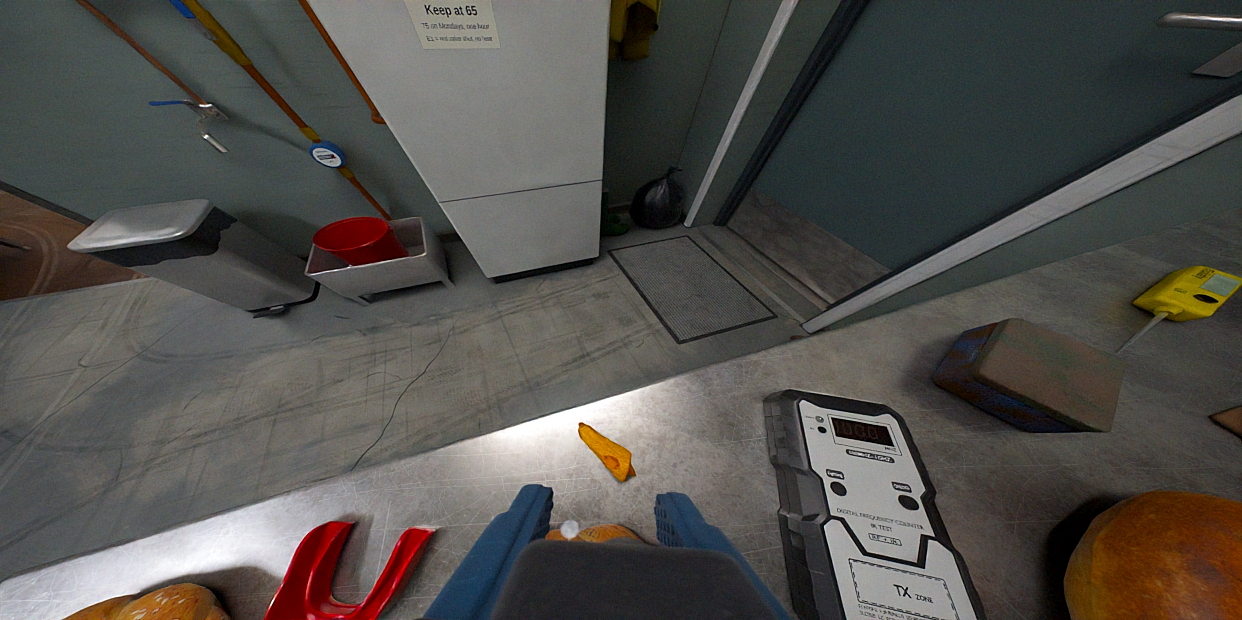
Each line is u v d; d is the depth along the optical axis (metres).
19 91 0.731
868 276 1.111
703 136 1.342
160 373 1.067
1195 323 0.242
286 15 0.746
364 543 0.145
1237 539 0.118
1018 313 0.248
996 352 0.187
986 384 0.179
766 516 0.153
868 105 0.920
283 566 0.139
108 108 0.800
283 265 1.200
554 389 1.037
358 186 1.126
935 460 0.172
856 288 1.169
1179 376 0.209
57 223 1.692
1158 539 0.123
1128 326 0.239
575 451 0.174
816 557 0.127
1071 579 0.127
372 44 0.527
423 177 0.780
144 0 0.667
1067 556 0.144
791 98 1.068
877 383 0.204
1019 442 0.179
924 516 0.136
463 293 1.345
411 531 0.145
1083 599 0.120
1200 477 0.167
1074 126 0.625
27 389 1.023
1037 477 0.166
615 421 0.185
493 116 0.693
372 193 1.236
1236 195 0.431
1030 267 0.630
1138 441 0.180
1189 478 0.166
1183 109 0.526
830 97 1.003
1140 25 0.531
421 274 1.194
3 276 1.398
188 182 1.009
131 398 1.004
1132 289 0.268
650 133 1.367
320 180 1.129
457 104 0.650
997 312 0.248
